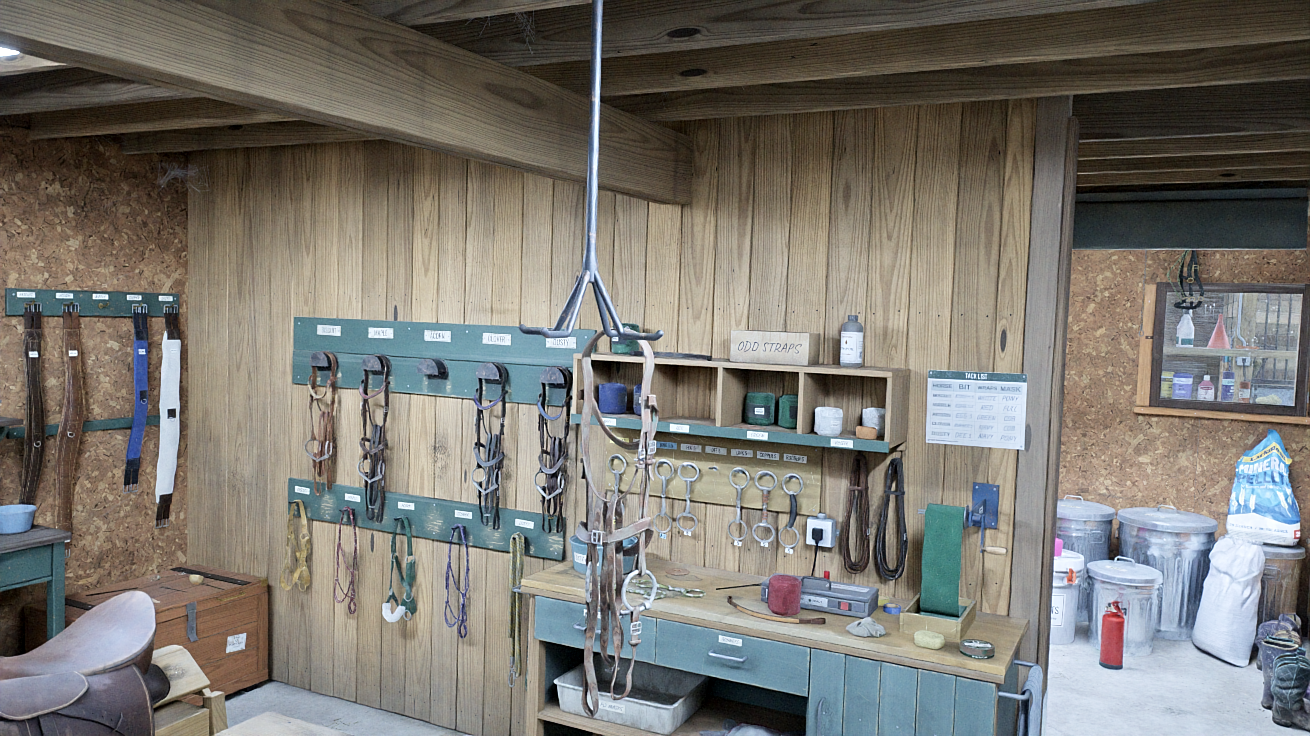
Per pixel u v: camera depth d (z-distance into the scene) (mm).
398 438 4279
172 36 1739
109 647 2289
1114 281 6253
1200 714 4657
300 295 4505
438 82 2357
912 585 3297
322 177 4414
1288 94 3157
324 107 2051
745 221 3512
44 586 4314
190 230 4817
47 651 2255
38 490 4267
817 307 3405
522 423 3981
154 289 4691
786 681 2981
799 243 3425
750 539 3554
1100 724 4499
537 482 3960
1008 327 3126
